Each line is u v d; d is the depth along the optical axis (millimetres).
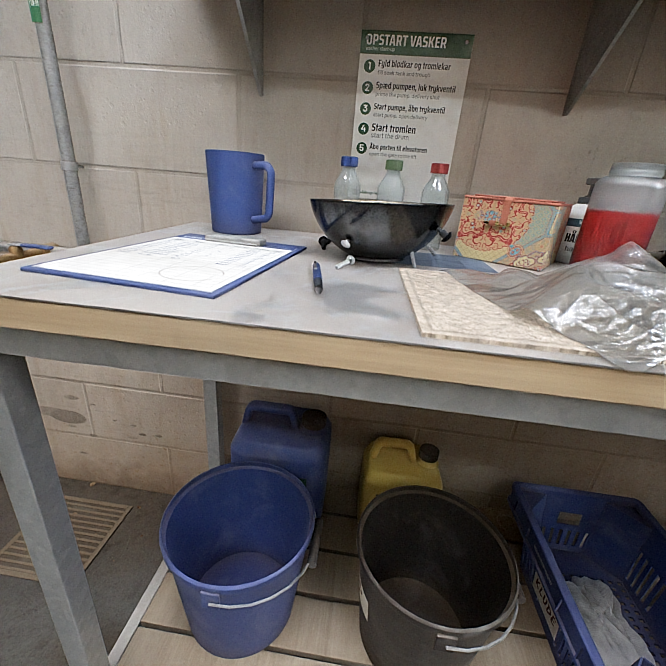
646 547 817
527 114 718
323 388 331
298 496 754
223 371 337
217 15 720
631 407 301
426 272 516
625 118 701
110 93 797
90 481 1273
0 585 947
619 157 726
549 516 904
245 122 786
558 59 680
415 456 895
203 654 676
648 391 282
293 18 707
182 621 723
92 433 1186
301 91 751
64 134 794
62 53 779
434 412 1000
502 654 710
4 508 1153
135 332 319
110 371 1083
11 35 778
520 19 665
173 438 1152
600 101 696
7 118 844
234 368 335
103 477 1258
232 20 720
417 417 1013
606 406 304
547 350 294
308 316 328
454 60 697
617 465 992
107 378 1094
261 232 781
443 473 1074
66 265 407
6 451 414
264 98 764
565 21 659
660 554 783
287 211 846
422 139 754
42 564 488
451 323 327
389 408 1013
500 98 714
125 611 912
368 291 419
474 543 724
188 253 511
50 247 815
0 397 384
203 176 839
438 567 795
